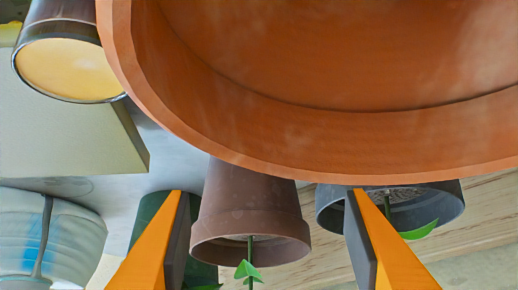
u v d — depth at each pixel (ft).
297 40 0.591
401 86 0.595
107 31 0.354
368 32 0.614
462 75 0.578
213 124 0.510
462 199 1.058
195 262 1.559
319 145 0.581
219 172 1.347
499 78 0.568
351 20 0.617
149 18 0.423
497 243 1.261
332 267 1.563
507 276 1.305
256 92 0.574
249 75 0.558
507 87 0.571
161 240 0.398
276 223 1.245
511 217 1.224
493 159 0.551
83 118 1.093
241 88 0.555
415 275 0.357
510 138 0.549
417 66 0.597
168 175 1.579
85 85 0.807
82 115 1.083
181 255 0.425
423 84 0.590
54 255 1.652
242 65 0.547
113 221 1.922
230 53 0.532
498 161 0.549
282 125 0.572
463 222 1.306
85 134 1.151
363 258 0.399
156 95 0.432
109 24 0.347
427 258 1.366
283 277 1.695
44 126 1.120
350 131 0.596
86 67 0.768
